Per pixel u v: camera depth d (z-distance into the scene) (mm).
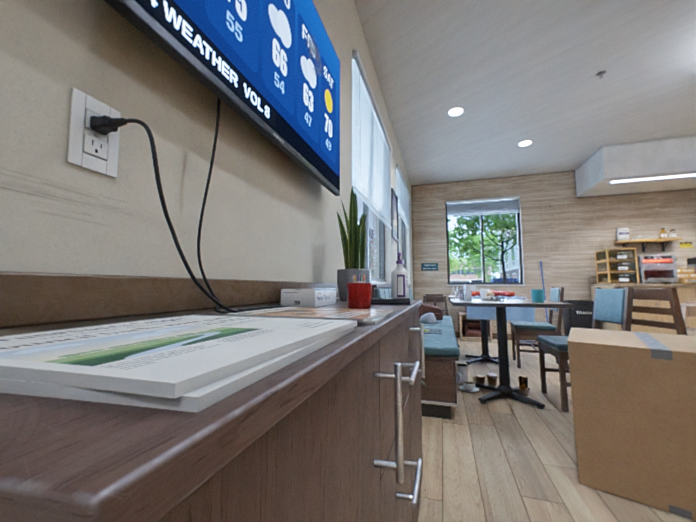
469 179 5531
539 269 5132
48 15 457
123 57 558
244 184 880
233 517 166
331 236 1558
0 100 405
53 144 455
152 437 127
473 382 2660
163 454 115
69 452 117
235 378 182
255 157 936
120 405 161
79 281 466
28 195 427
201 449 130
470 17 2236
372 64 2649
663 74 2871
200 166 722
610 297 2353
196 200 707
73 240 474
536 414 2156
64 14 476
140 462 109
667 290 2078
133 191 565
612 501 1305
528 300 2599
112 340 274
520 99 3198
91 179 500
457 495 1320
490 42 2461
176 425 137
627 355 1347
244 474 176
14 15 423
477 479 1429
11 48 418
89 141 493
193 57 599
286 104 952
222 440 142
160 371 172
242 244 863
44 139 445
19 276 403
